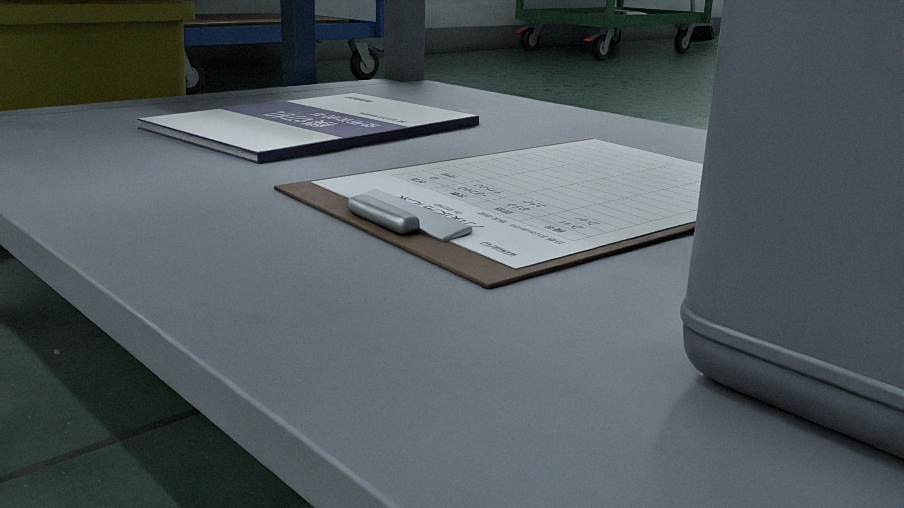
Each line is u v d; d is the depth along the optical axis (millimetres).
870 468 270
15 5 980
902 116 241
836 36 251
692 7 4176
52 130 741
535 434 284
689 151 734
